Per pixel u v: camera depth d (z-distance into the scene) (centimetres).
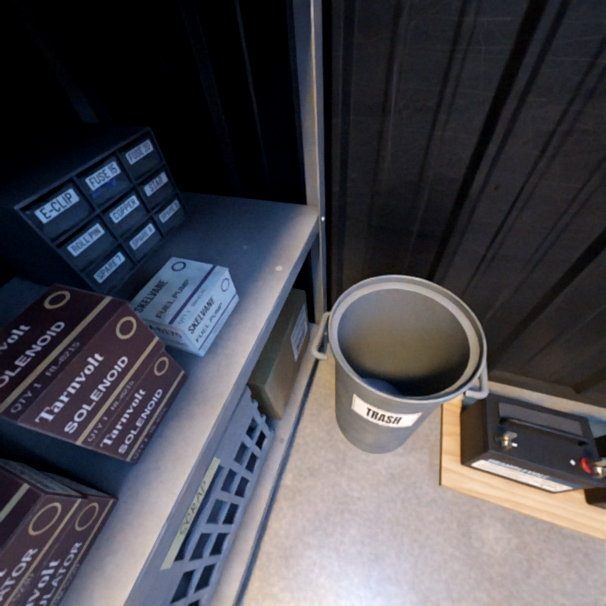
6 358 18.7
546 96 35.0
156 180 44.9
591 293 53.3
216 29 40.1
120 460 26.9
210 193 63.2
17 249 36.3
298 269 45.4
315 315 80.2
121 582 21.4
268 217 51.1
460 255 55.7
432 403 38.5
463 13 31.8
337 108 41.3
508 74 34.0
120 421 23.7
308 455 73.0
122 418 23.9
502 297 60.1
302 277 75.6
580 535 59.7
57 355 18.5
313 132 42.8
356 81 39.7
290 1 35.6
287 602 56.4
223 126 50.1
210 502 39.6
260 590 57.8
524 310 61.2
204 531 40.0
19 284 44.2
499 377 79.1
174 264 35.3
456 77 36.0
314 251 61.5
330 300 77.3
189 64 43.0
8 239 34.8
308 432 76.5
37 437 28.8
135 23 42.7
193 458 26.5
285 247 45.4
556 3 28.4
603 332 59.2
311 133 43.0
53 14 41.5
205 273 33.9
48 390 17.3
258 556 61.1
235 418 41.6
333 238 59.9
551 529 60.6
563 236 47.0
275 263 43.1
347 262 66.5
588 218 43.8
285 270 42.0
